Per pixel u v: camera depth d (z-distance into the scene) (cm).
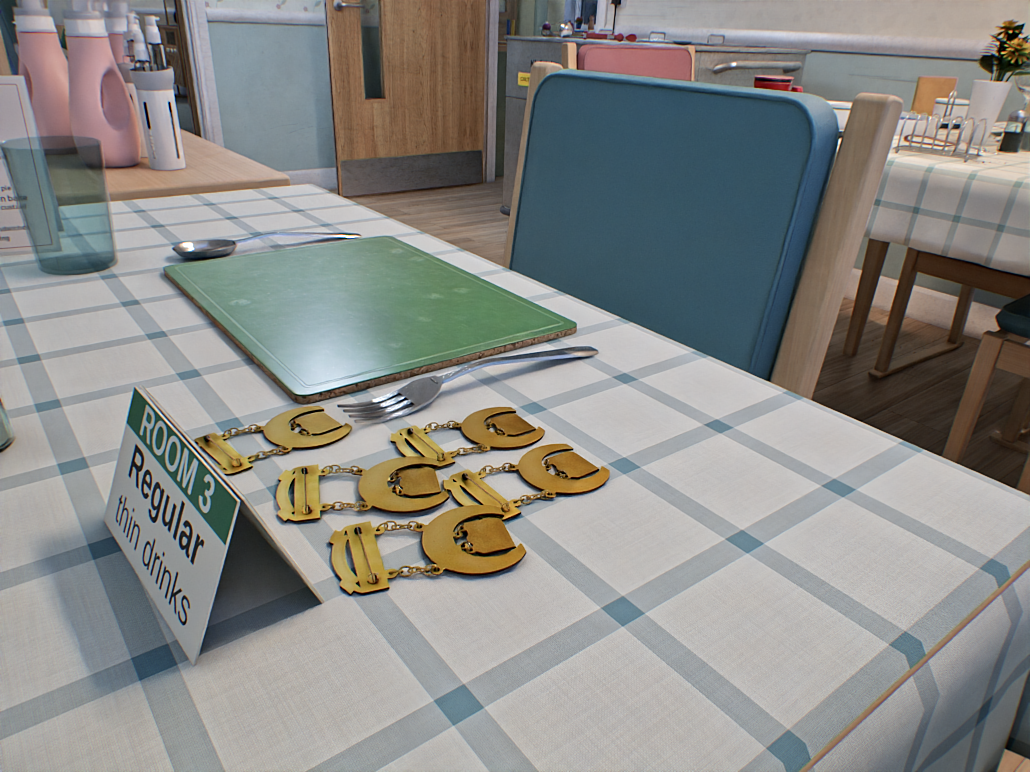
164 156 102.9
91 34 97.2
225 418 40.3
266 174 104.0
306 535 31.5
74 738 22.3
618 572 30.2
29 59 105.6
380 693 24.3
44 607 27.1
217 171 104.5
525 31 843.1
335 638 26.4
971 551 32.4
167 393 42.6
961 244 132.2
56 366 45.2
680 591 29.3
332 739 22.7
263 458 36.7
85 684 24.1
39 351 47.1
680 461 38.2
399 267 64.0
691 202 70.1
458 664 25.5
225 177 101.0
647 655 26.2
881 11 264.0
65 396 41.8
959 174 130.7
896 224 140.6
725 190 67.4
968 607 29.5
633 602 28.6
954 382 229.5
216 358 47.2
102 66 98.9
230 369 45.8
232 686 24.3
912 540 32.9
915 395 219.9
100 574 28.8
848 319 277.3
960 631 28.9
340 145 413.8
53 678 24.3
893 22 261.8
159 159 103.0
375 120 420.7
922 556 31.9
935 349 249.3
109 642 25.8
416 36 416.4
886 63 267.1
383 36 404.8
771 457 38.9
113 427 39.0
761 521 33.7
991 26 238.8
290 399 42.6
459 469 36.7
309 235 71.3
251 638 26.2
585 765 22.2
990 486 37.2
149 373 44.9
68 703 23.5
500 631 27.0
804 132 61.8
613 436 40.2
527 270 90.4
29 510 32.3
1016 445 191.6
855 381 227.3
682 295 72.2
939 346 251.9
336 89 400.5
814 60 287.8
